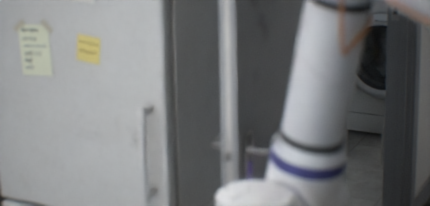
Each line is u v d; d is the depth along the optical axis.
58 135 3.207
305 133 2.239
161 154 3.064
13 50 3.193
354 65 2.196
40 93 3.193
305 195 2.271
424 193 4.934
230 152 2.781
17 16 3.151
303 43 2.192
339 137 2.261
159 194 3.106
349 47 2.124
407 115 4.613
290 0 2.973
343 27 1.992
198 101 3.195
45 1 3.092
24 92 3.218
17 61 3.197
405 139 4.648
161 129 3.041
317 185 2.269
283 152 2.270
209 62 3.230
